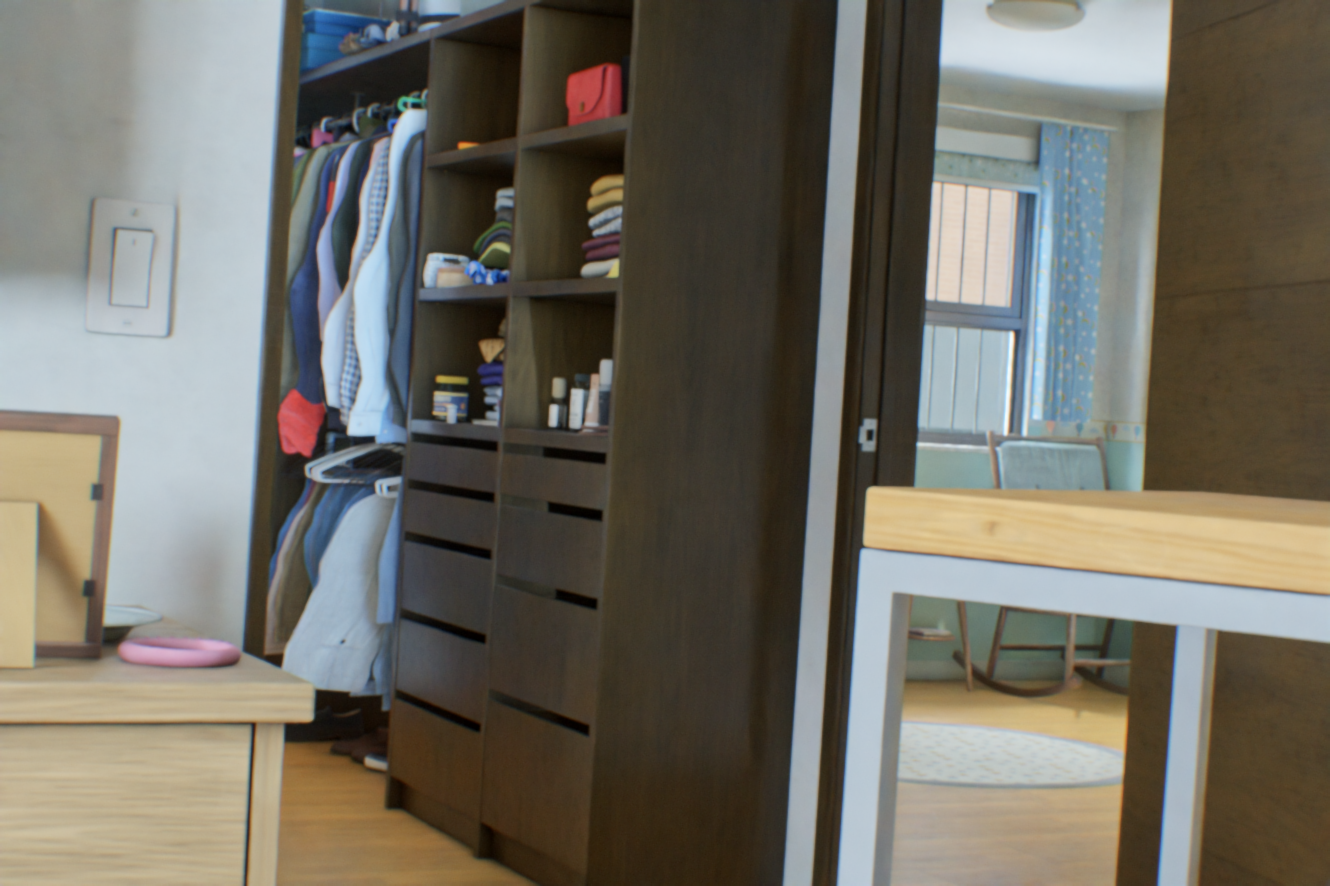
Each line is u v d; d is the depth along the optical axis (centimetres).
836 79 468.5
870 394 453.8
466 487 519.9
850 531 453.7
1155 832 350.6
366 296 562.3
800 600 470.5
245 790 150.1
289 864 484.7
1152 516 120.6
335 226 591.7
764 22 461.3
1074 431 941.4
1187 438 347.8
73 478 151.9
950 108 907.9
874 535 130.7
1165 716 349.7
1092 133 924.0
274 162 199.1
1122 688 900.8
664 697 457.3
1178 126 357.4
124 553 195.6
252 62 198.8
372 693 586.7
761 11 460.9
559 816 464.5
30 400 191.5
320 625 574.1
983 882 510.5
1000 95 918.4
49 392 192.2
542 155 502.9
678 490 456.8
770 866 469.9
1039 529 124.5
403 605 553.8
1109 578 121.9
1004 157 910.6
